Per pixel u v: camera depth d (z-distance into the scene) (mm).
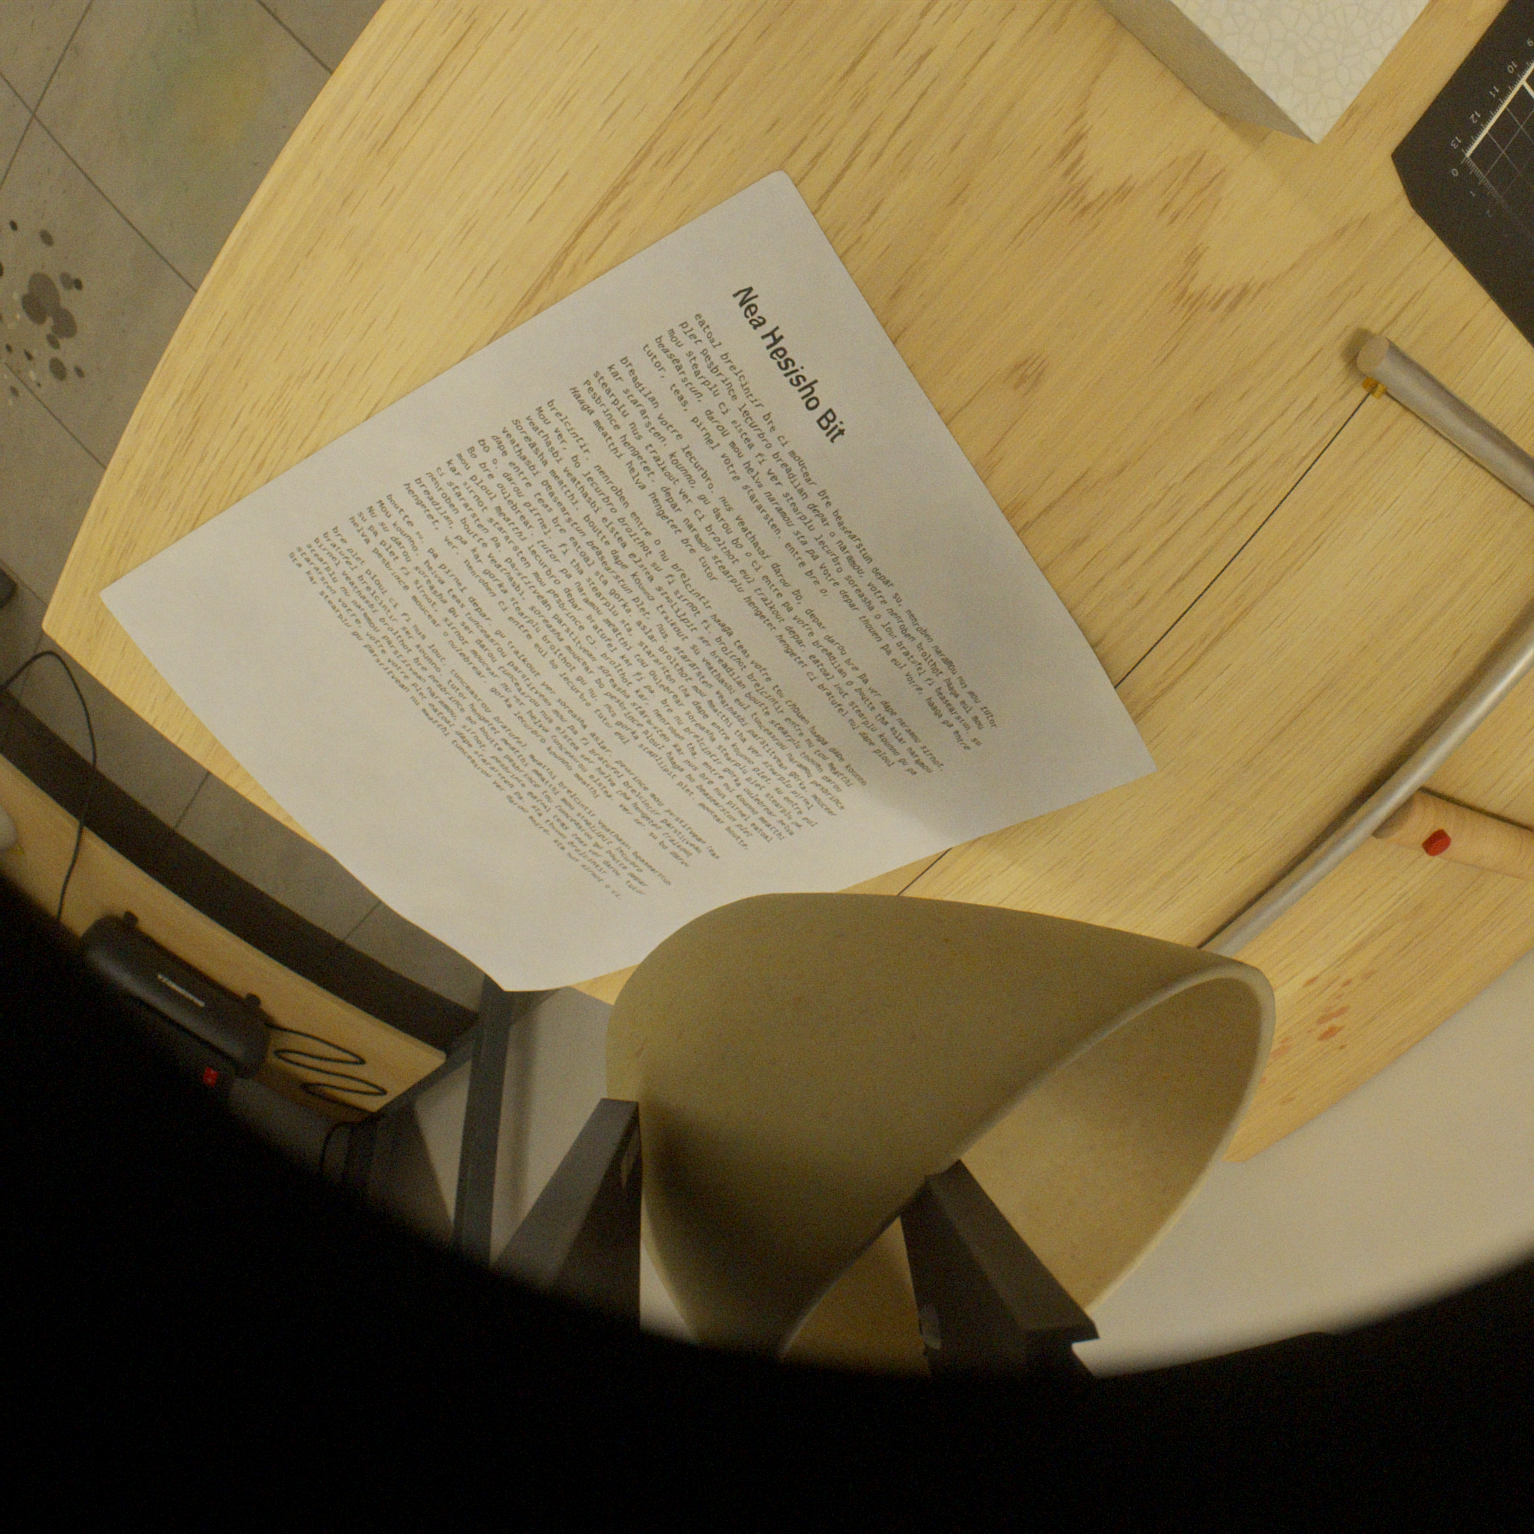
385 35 244
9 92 846
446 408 261
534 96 255
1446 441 328
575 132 259
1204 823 337
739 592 286
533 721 279
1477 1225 288
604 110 259
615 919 296
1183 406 304
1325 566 326
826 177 273
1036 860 325
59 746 943
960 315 286
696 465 277
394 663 267
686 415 275
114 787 970
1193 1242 377
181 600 250
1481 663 352
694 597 283
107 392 920
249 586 254
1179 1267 364
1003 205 284
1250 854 345
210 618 253
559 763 283
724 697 290
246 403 248
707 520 280
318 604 260
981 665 305
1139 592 312
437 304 257
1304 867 340
